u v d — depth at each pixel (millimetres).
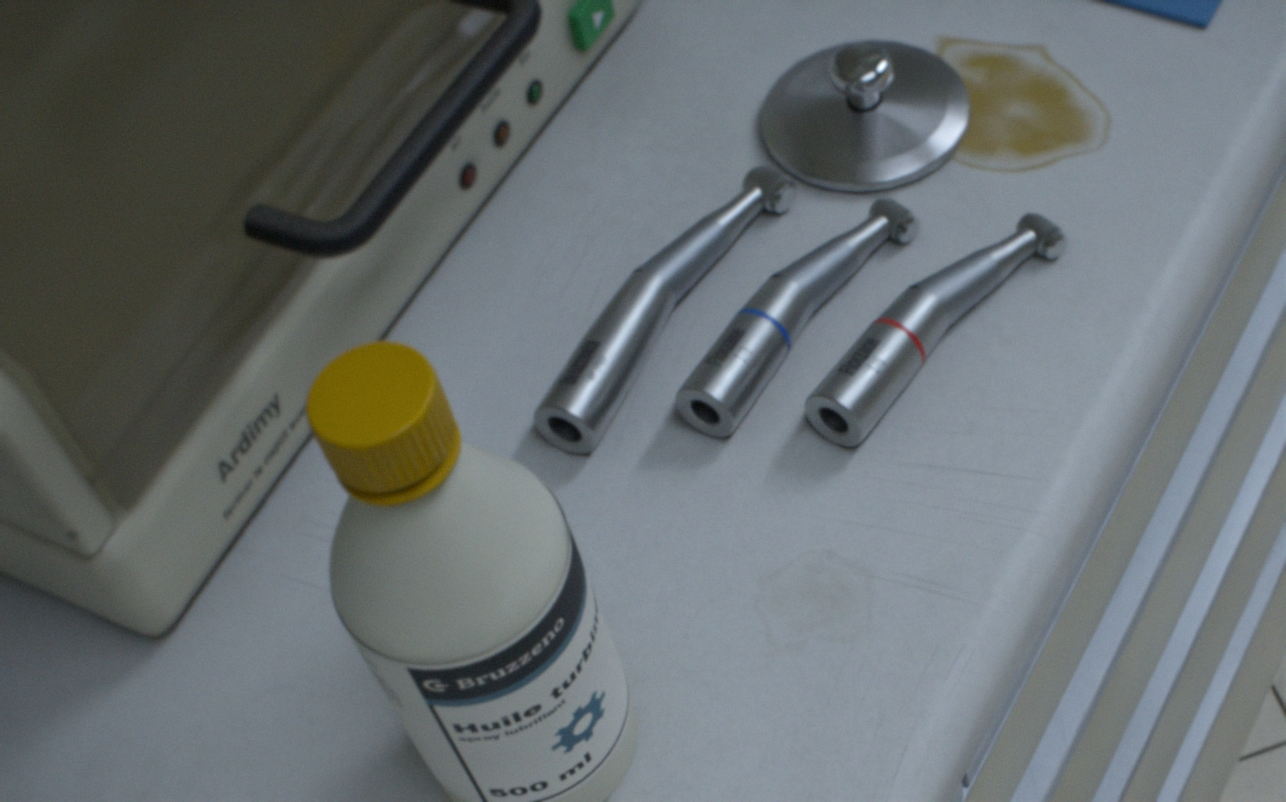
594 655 462
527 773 473
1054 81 615
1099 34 625
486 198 609
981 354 566
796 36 634
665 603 534
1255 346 793
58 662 540
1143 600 743
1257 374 798
